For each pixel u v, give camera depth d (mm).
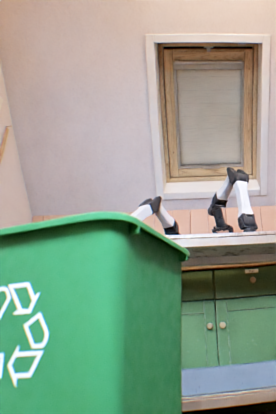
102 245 516
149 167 2414
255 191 2604
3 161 2031
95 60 2108
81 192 2387
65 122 2205
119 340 482
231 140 2675
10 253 536
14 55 2004
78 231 528
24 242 538
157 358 572
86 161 2319
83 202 2415
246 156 2718
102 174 2371
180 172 2672
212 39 2184
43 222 527
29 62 2035
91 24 2029
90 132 2258
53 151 2254
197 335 1820
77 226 531
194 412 1696
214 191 2549
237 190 1957
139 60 2158
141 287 564
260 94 2411
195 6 2104
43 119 2171
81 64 2100
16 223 2157
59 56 2058
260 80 2389
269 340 1860
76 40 2045
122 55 2129
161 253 653
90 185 2382
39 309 494
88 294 490
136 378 501
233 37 2202
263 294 1952
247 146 2691
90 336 468
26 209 2300
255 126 2629
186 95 2496
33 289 507
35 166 2265
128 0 2021
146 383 524
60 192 2359
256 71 2488
